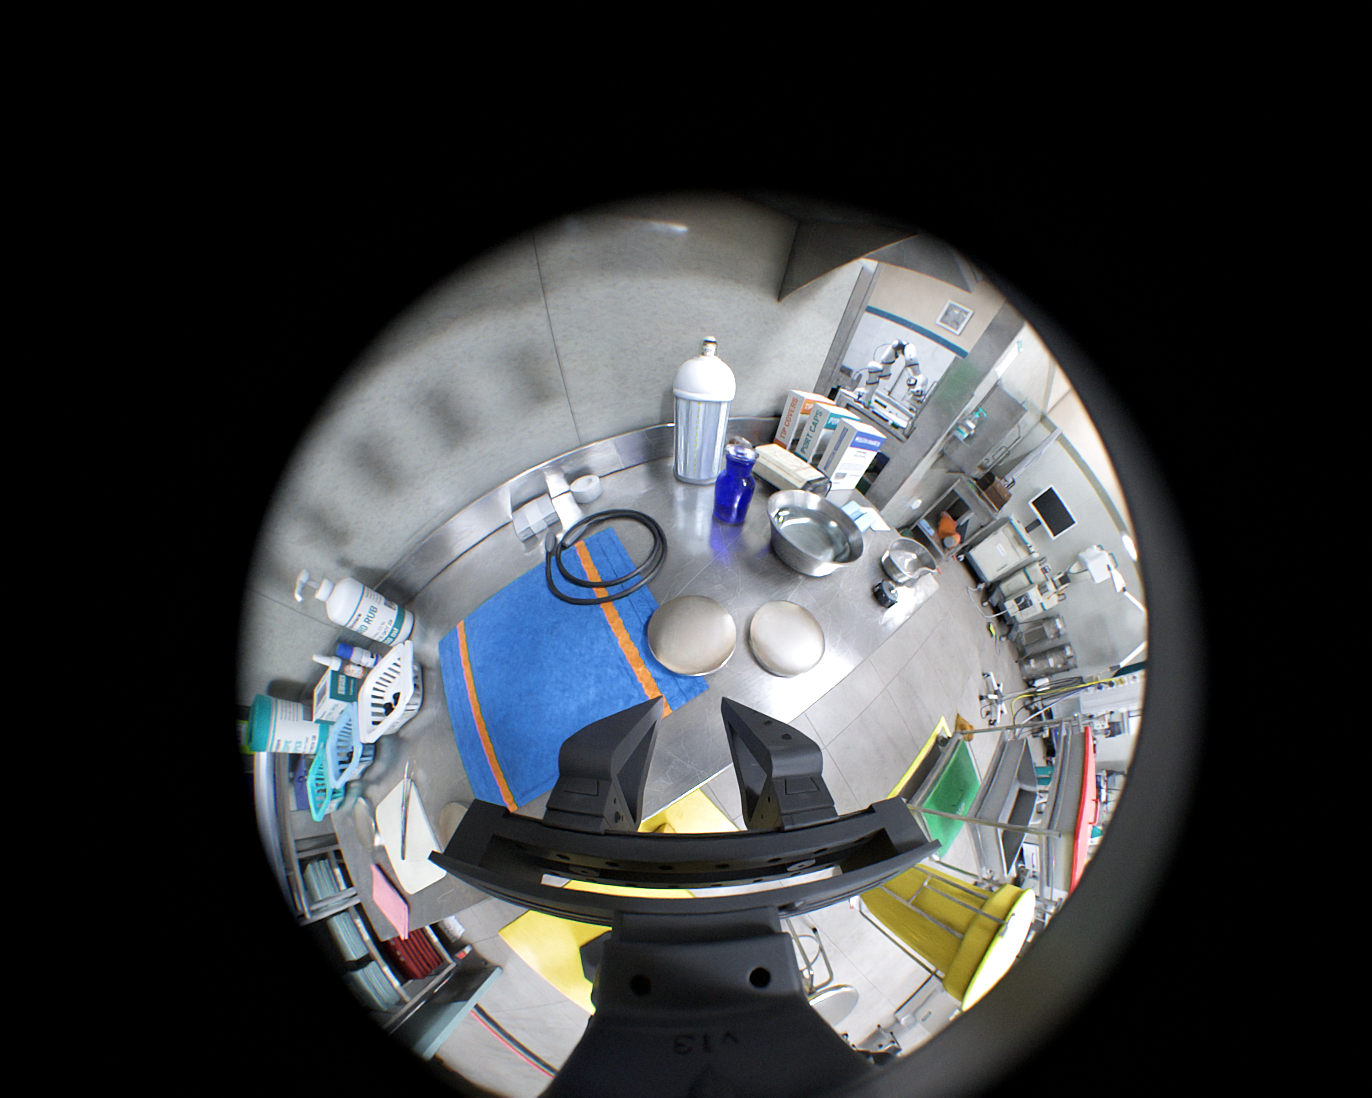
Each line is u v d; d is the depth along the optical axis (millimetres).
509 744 201
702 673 244
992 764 717
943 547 1510
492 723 201
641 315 95
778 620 277
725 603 283
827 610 306
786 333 165
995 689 1432
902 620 332
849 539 298
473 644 215
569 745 65
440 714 187
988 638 1745
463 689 200
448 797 166
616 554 275
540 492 264
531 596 244
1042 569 1081
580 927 245
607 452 277
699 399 190
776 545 288
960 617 1676
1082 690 797
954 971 218
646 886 62
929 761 1232
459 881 138
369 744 127
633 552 282
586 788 61
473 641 216
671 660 242
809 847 54
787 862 58
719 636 259
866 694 1255
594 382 163
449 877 134
